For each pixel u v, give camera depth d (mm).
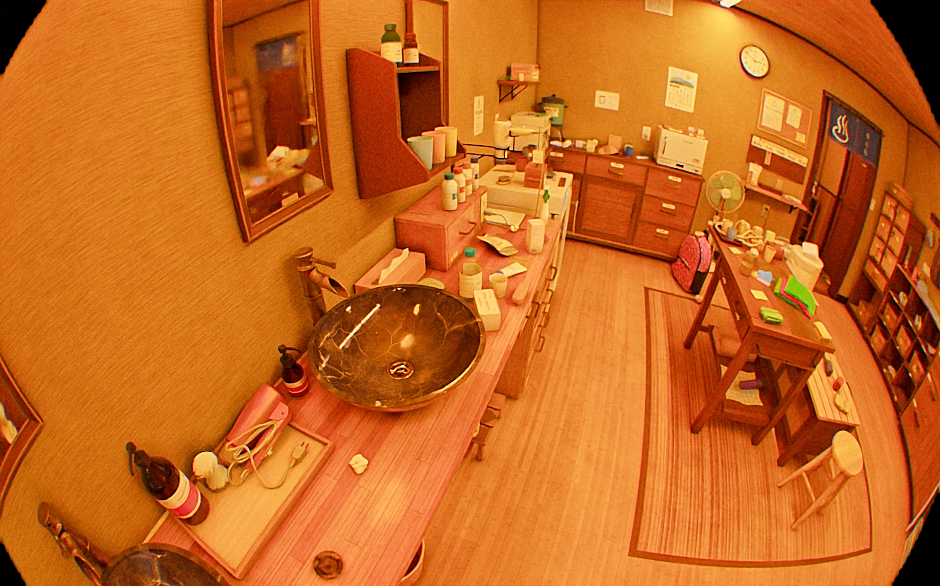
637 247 2917
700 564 1020
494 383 910
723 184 2435
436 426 805
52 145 235
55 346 314
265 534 549
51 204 269
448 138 1052
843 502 956
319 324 872
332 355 859
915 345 1093
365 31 829
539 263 1373
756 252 1545
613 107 2693
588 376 1917
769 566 892
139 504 480
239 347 748
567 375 1929
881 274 1713
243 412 710
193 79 452
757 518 1108
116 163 371
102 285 401
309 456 721
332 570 528
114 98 318
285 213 777
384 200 1195
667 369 1929
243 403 783
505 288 1181
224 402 723
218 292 663
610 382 1875
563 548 1188
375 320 984
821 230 3025
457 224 1314
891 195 1423
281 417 738
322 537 581
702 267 2382
